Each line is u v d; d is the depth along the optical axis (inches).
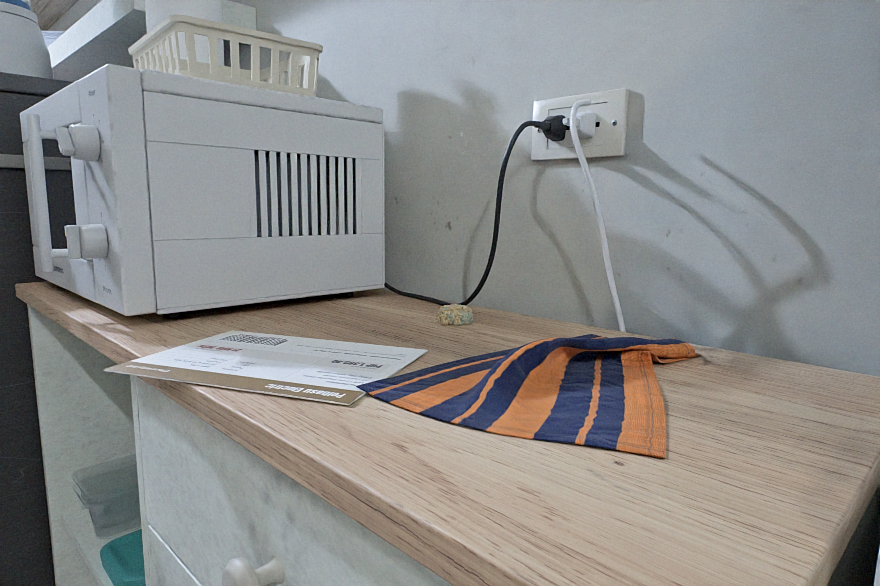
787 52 19.69
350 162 29.31
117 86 21.46
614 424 13.33
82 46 48.22
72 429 37.58
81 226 22.80
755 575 7.97
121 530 35.73
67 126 26.08
